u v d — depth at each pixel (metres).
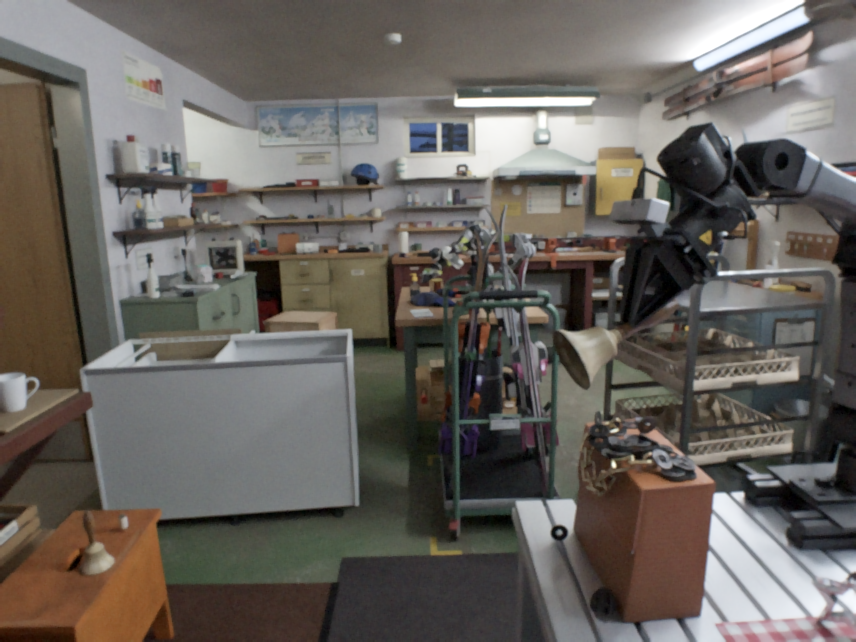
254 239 5.501
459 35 3.309
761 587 0.711
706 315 1.816
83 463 2.970
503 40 3.430
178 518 2.432
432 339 2.971
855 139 2.617
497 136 5.334
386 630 1.761
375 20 2.996
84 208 2.728
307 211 5.453
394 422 3.480
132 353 2.620
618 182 5.209
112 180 2.914
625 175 5.196
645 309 0.672
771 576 0.741
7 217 2.712
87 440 2.960
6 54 2.117
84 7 2.604
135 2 2.581
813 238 2.925
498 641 1.705
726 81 3.750
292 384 2.262
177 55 3.542
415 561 2.110
